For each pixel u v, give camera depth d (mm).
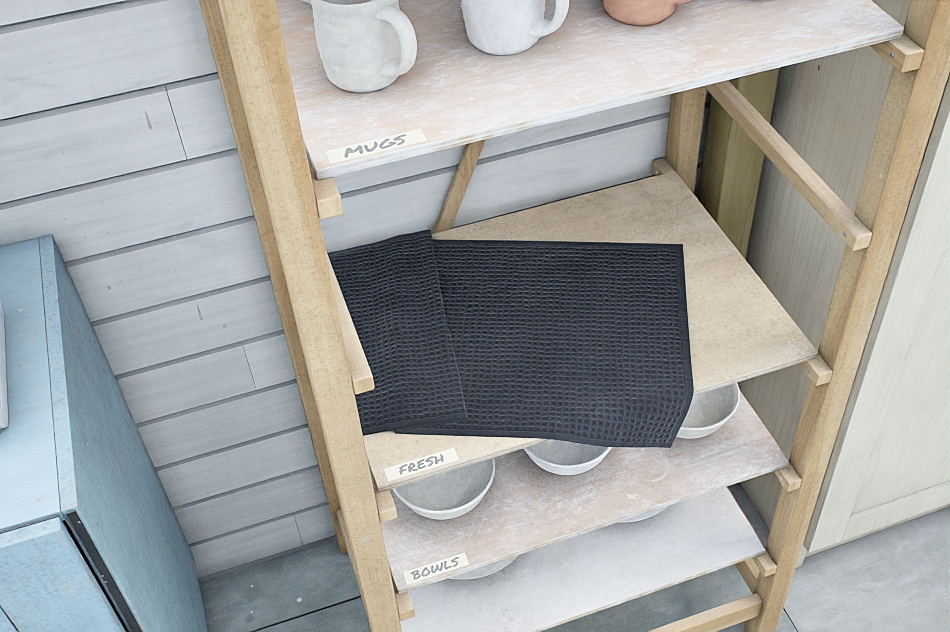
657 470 1579
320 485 2018
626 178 1744
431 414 1352
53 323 1328
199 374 1721
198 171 1465
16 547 1112
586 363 1409
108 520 1281
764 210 1781
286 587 2073
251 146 1416
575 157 1677
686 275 1522
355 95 1025
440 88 1027
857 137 1471
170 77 1358
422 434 1340
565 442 1608
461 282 1528
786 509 1651
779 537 1704
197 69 1363
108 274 1531
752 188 1719
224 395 1772
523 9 1024
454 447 1325
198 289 1604
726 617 1834
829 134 1535
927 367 1684
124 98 1358
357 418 1147
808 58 1051
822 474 1581
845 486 1846
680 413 1374
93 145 1386
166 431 1784
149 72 1344
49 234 1454
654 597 2022
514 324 1465
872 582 2023
